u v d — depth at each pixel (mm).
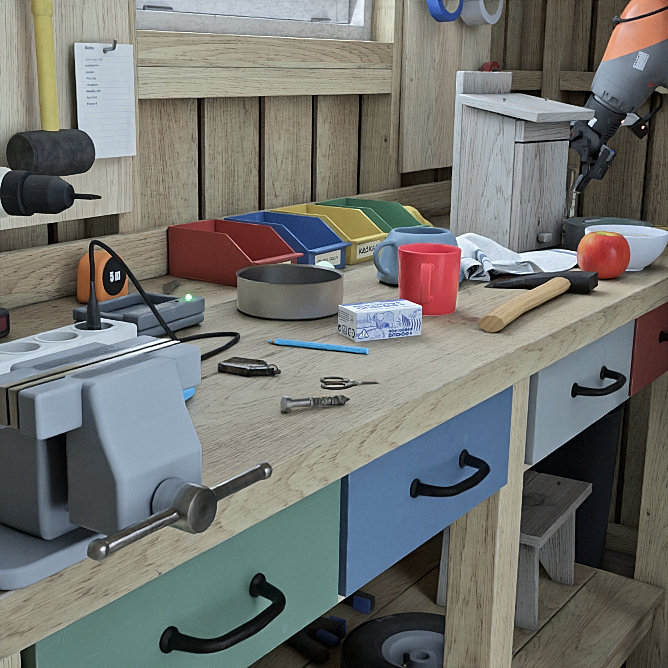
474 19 2216
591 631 1970
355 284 1577
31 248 1412
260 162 1930
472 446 1246
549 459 2525
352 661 1721
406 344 1246
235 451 895
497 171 1832
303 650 1860
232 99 1825
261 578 919
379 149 2151
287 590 964
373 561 1089
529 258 1725
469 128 1855
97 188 1487
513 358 1232
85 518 664
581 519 2566
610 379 1620
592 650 1906
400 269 1398
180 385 700
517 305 1373
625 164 2680
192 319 1296
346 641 1803
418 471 1142
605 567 2720
